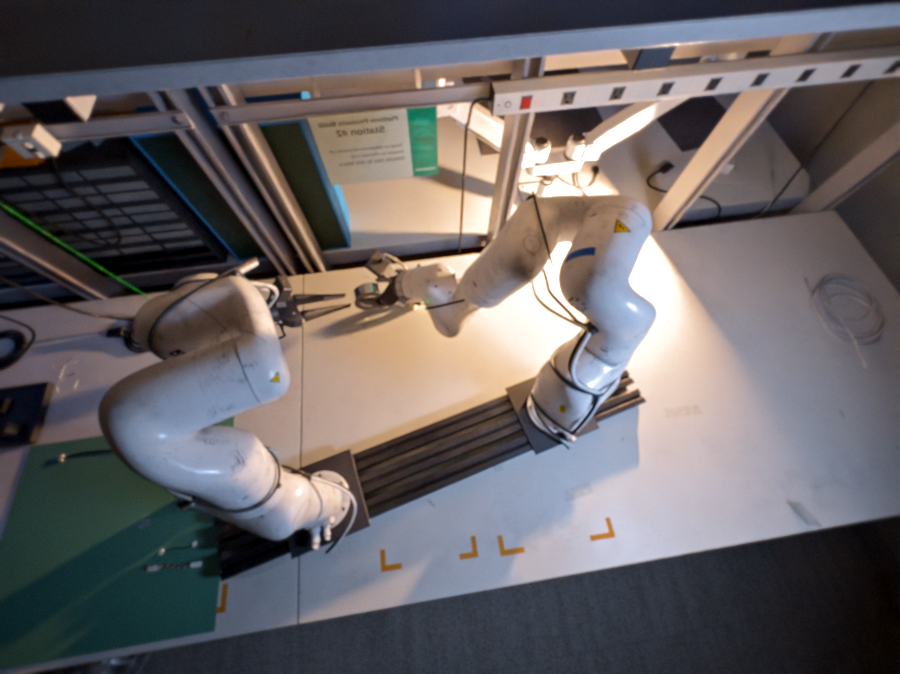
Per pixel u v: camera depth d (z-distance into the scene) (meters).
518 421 0.942
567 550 0.854
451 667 1.400
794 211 1.360
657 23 0.324
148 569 0.826
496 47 0.321
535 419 0.888
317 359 1.048
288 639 1.434
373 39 0.313
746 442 0.956
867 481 0.917
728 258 1.197
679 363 1.046
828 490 0.909
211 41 0.311
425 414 0.984
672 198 1.161
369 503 0.855
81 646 0.776
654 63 0.381
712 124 1.461
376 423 0.973
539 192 1.215
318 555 0.848
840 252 1.209
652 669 1.400
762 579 1.521
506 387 1.015
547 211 0.527
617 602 1.487
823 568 1.537
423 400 0.999
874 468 0.930
